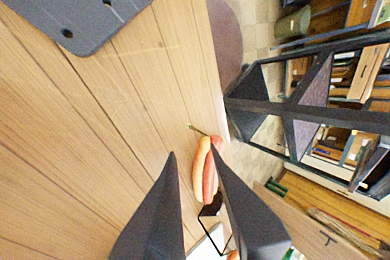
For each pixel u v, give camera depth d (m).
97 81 0.110
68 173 0.115
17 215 0.103
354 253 1.244
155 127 0.152
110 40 0.108
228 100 0.911
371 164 0.459
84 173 0.123
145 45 0.124
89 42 0.094
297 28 1.214
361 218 2.014
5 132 0.089
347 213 2.109
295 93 0.621
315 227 1.497
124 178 0.147
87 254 0.146
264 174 2.415
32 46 0.086
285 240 0.050
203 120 0.194
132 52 0.119
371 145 0.578
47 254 0.123
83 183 0.124
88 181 0.126
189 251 0.268
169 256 0.074
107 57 0.110
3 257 0.105
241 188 0.073
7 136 0.090
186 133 0.182
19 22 0.080
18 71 0.085
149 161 0.160
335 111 0.463
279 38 1.415
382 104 1.420
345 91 1.604
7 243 0.104
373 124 0.385
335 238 1.346
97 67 0.108
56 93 0.098
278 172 2.918
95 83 0.110
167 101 0.152
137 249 0.057
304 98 0.647
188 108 0.172
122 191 0.150
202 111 0.188
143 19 0.117
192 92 0.169
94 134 0.119
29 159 0.099
